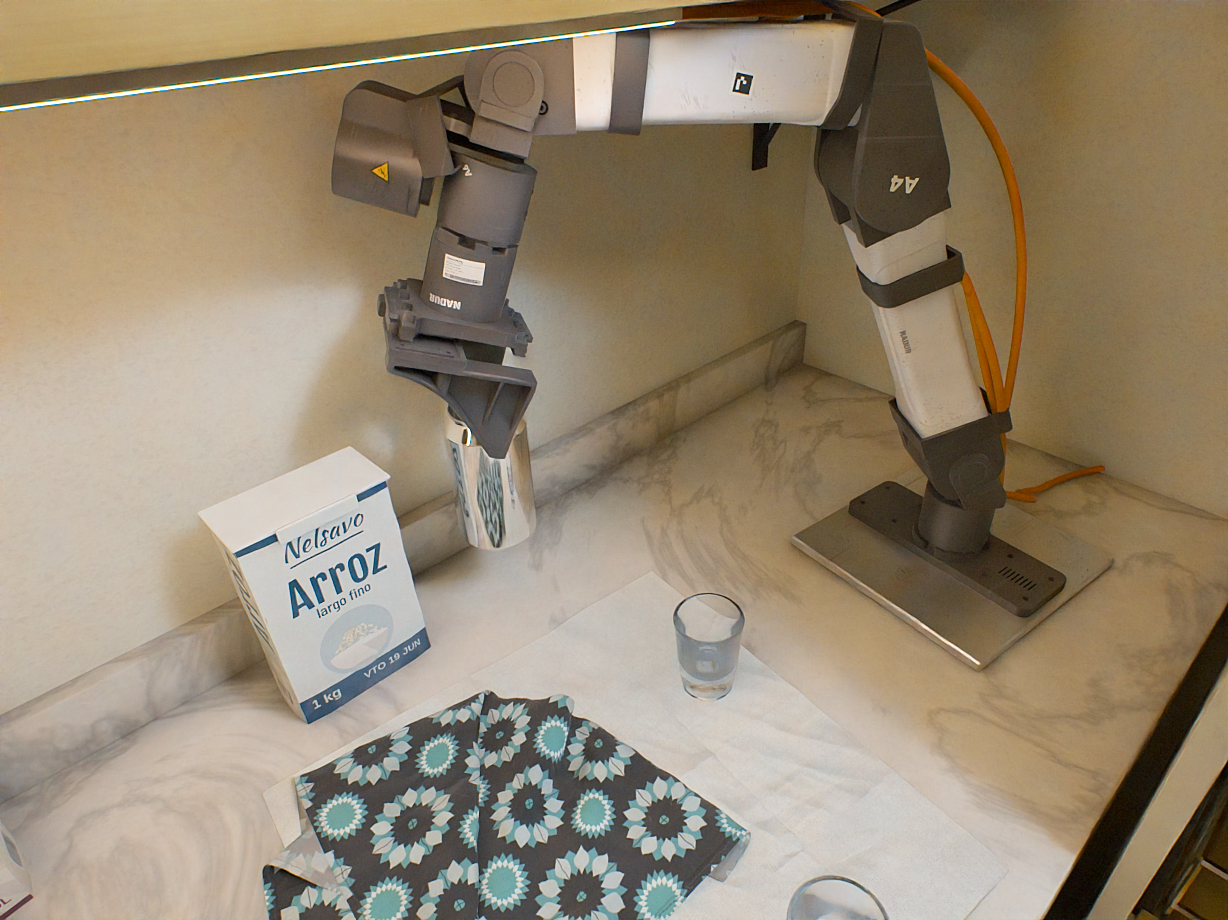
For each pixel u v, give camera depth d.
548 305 0.770
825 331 1.061
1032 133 0.775
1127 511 0.804
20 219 0.463
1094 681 0.626
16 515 0.521
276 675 0.623
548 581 0.747
